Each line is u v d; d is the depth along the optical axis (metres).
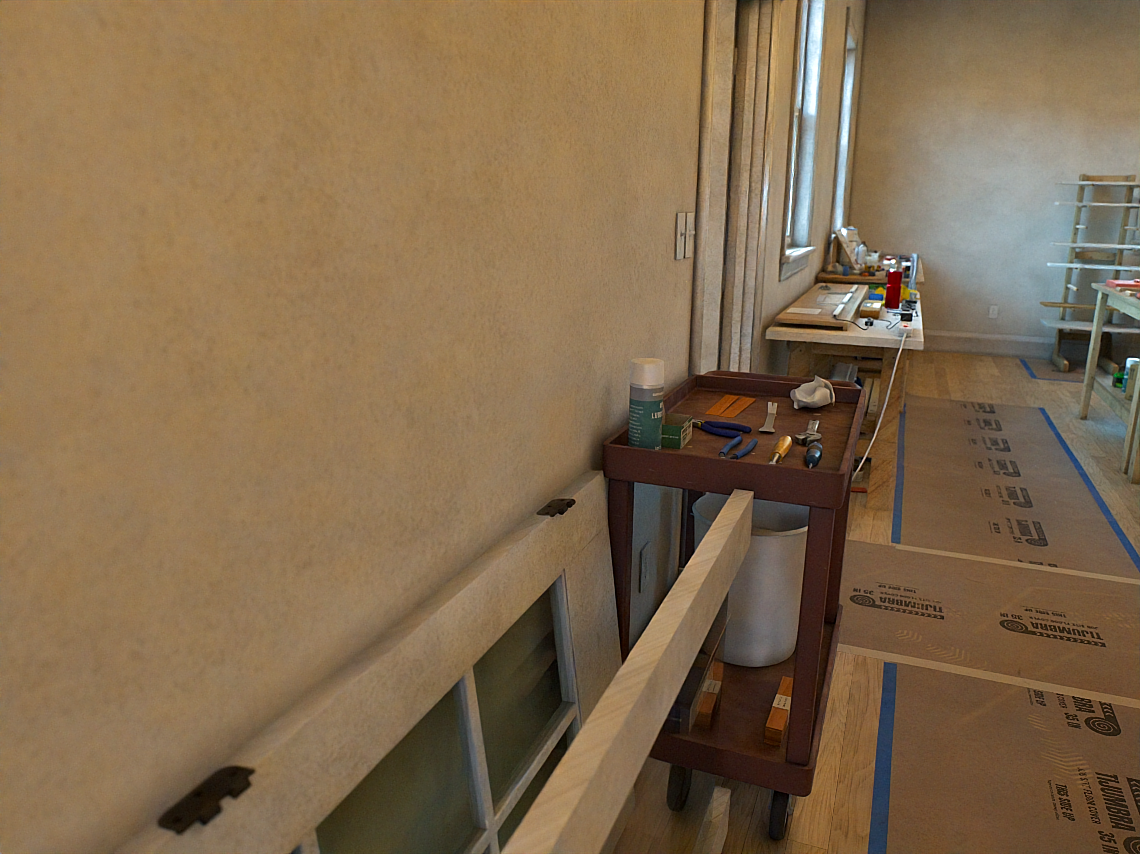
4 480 0.540
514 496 1.311
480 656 1.150
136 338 0.626
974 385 6.146
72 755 0.609
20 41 0.517
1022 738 2.039
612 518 1.647
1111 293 4.564
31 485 0.559
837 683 2.284
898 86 7.188
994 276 7.245
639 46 1.642
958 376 6.470
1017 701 2.195
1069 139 6.781
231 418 0.728
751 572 1.948
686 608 1.057
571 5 1.313
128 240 0.610
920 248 7.428
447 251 1.041
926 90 7.111
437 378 1.051
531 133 1.228
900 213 7.424
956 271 7.356
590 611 1.529
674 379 2.182
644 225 1.796
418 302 0.991
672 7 1.822
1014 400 5.676
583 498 1.504
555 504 1.424
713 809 1.601
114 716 0.642
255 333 0.744
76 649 0.604
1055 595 2.803
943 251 7.359
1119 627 2.584
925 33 7.010
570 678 1.461
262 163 0.729
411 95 0.930
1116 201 6.753
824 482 1.452
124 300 0.613
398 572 1.013
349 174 0.844
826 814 1.785
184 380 0.674
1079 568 3.016
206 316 0.689
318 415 0.840
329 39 0.792
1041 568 3.015
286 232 0.767
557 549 1.393
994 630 2.570
